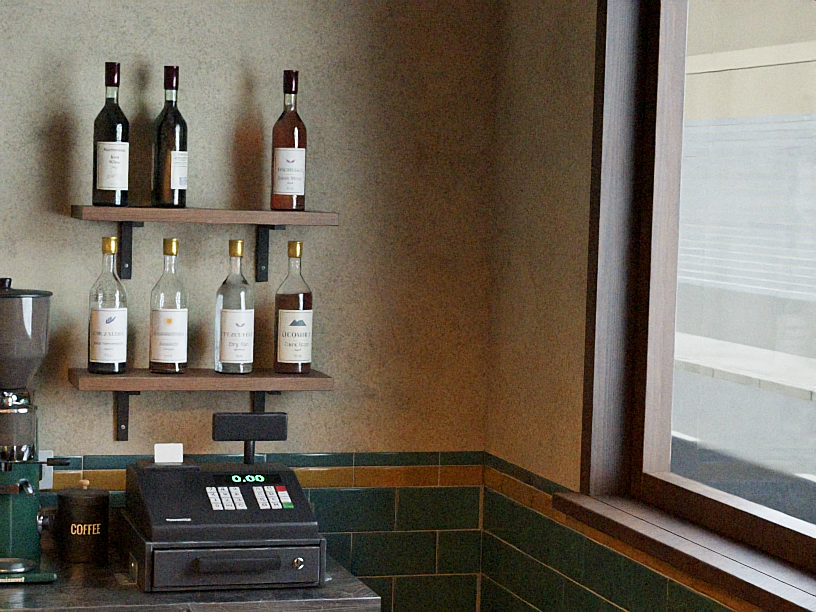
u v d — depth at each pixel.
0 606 3.601
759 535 3.296
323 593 3.798
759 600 2.977
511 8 4.293
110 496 4.207
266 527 3.822
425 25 4.330
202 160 4.211
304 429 4.317
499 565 4.330
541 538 4.075
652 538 3.374
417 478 4.400
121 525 4.057
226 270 4.243
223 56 4.208
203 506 3.857
